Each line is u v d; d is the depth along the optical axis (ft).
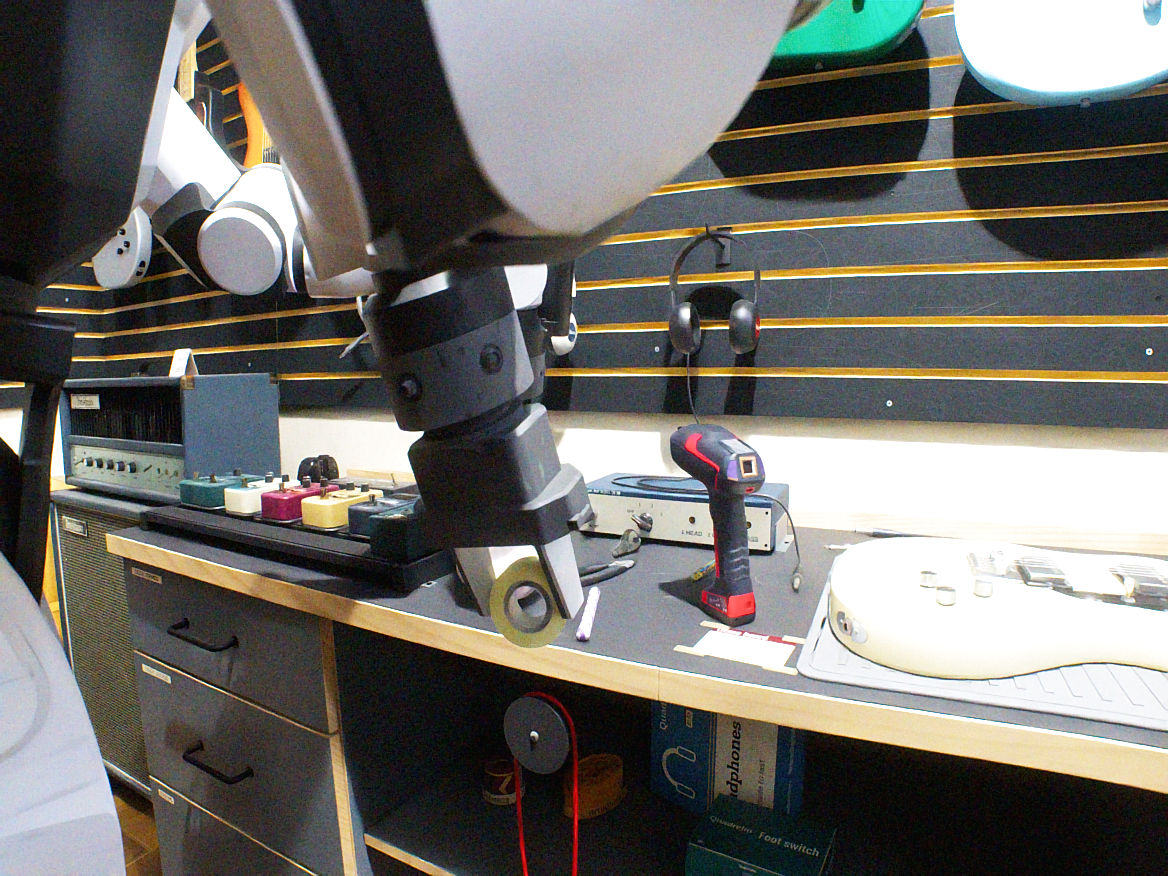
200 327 5.994
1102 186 2.818
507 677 4.041
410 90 0.297
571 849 2.829
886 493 3.463
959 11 2.709
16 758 0.878
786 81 3.484
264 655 2.900
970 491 3.266
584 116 0.384
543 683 2.291
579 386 4.178
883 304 3.332
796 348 3.559
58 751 0.917
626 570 2.863
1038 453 3.101
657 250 3.869
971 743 1.543
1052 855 2.608
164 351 6.331
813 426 3.613
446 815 3.052
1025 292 3.016
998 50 2.633
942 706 1.608
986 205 3.059
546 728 2.144
